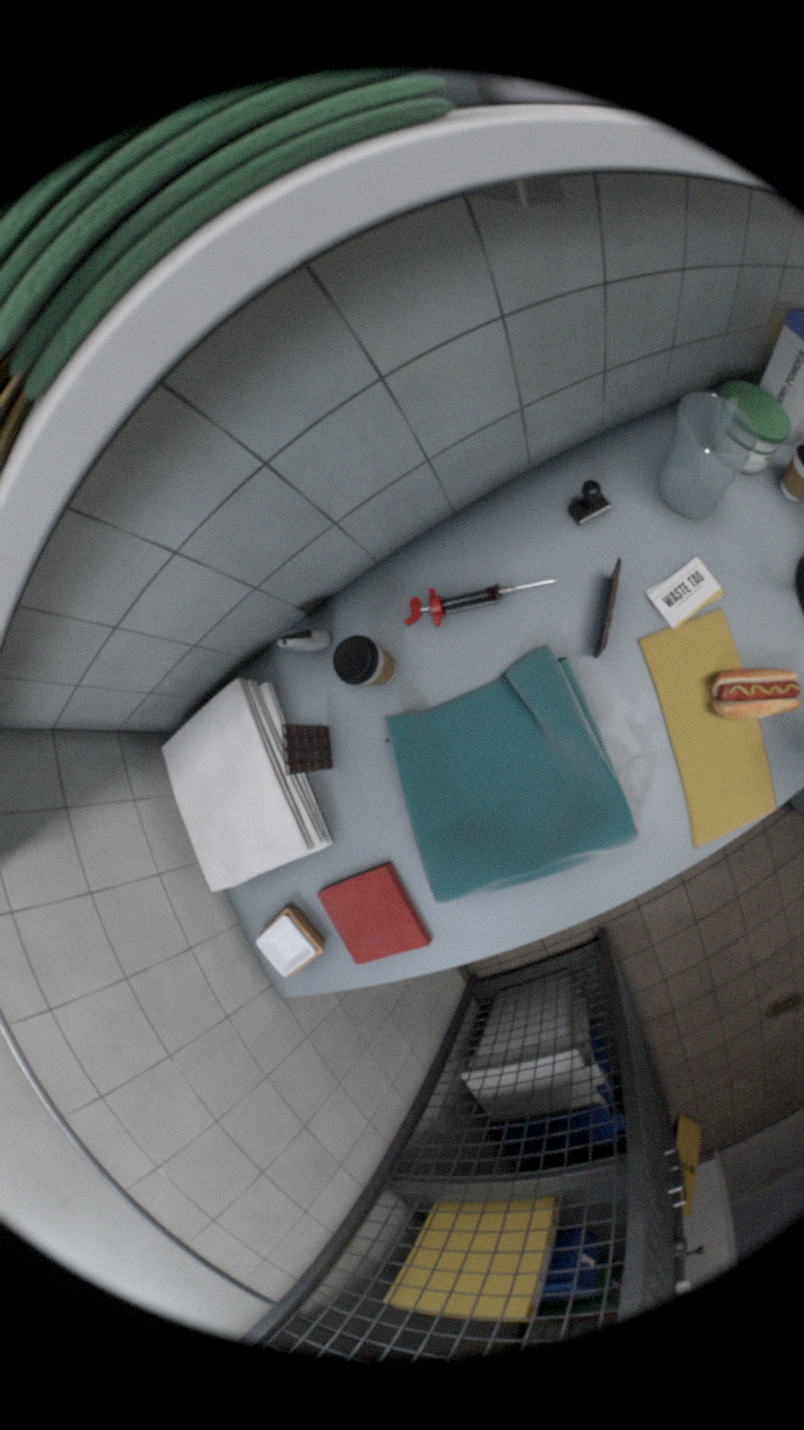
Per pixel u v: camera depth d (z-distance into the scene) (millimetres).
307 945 568
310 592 595
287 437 315
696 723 418
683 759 423
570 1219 276
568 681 458
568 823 430
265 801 555
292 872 639
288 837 539
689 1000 1020
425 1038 926
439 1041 966
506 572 527
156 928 521
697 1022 982
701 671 418
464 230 143
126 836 566
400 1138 569
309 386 269
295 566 518
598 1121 641
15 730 437
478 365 304
